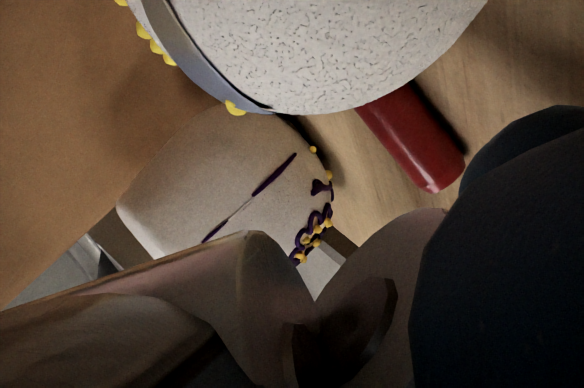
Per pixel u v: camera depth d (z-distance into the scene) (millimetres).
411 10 168
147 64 463
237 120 435
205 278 50
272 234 431
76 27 431
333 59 170
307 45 168
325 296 64
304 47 168
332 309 62
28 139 442
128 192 439
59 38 428
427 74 319
